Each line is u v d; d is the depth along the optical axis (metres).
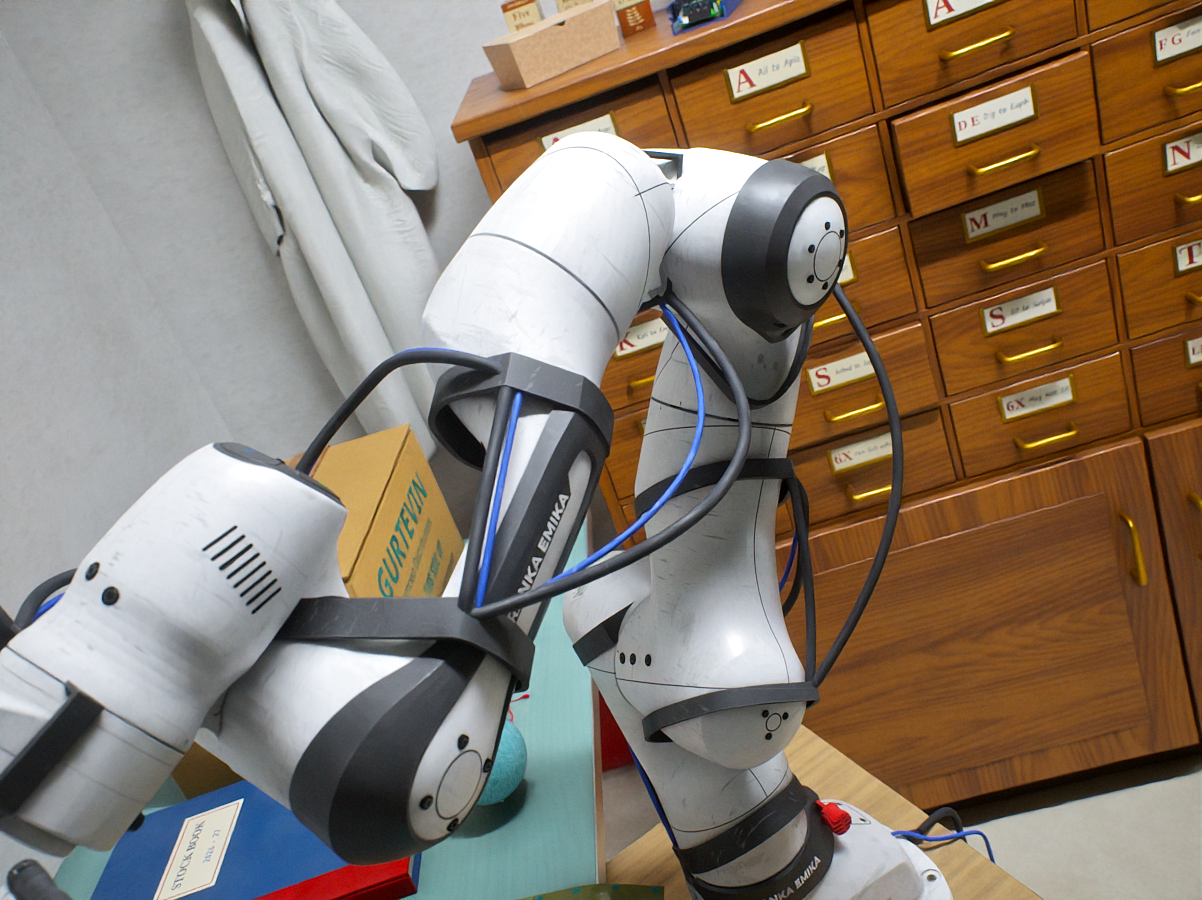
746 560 0.843
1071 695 1.778
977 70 1.410
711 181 0.736
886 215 1.478
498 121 1.395
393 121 1.713
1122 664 1.757
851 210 1.473
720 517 0.839
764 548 0.858
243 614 0.526
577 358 0.643
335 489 1.358
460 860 1.053
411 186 1.740
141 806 0.521
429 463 1.995
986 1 1.379
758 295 0.724
